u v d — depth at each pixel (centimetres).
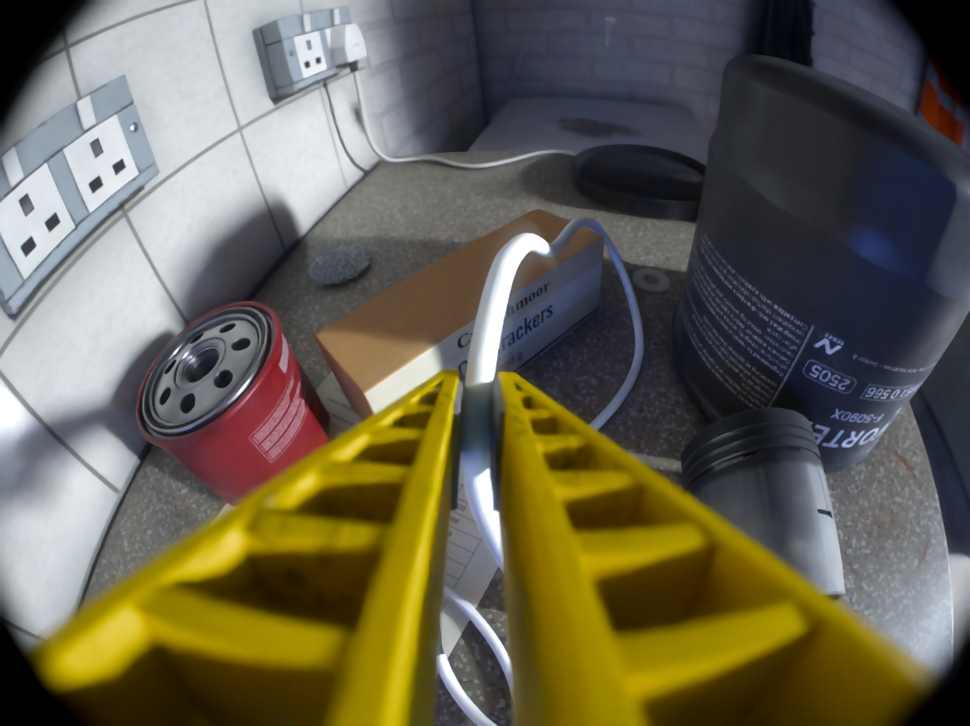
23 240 11.5
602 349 28.5
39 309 15.3
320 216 48.1
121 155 17.1
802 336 15.2
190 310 30.1
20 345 14.0
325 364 30.1
